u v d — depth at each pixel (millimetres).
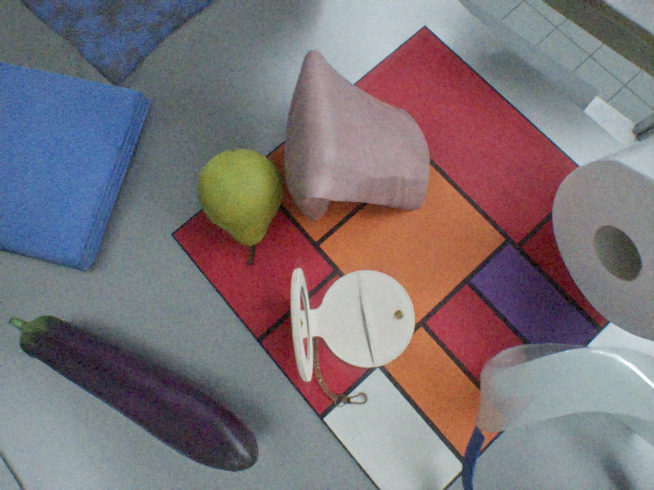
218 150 389
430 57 401
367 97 326
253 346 349
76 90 383
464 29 409
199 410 299
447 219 366
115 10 425
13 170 367
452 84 394
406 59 402
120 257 369
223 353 348
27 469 333
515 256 357
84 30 420
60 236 353
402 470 323
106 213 372
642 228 261
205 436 290
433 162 378
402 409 333
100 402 342
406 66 400
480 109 388
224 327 353
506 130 383
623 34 545
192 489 326
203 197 315
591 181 290
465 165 376
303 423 334
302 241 365
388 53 406
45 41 420
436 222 366
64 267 368
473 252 359
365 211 370
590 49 1404
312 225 368
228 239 368
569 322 344
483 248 359
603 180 278
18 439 338
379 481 322
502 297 350
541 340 341
